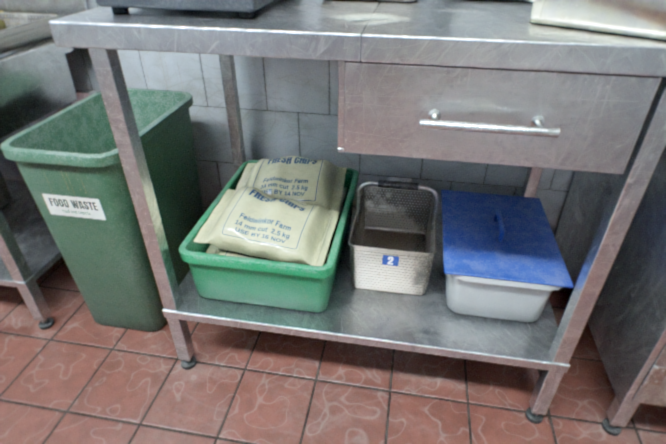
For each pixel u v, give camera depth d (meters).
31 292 1.284
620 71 0.623
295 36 0.672
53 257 1.350
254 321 1.092
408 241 1.359
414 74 0.686
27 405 1.151
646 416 1.132
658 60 0.608
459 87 0.685
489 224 1.165
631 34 0.639
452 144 0.737
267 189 1.229
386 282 1.153
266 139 1.520
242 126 1.508
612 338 1.038
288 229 1.066
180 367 1.250
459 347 1.028
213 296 1.138
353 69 0.697
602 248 0.817
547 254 1.062
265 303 1.120
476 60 0.647
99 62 0.786
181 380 1.215
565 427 1.107
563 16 0.681
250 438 1.081
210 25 0.702
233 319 1.097
